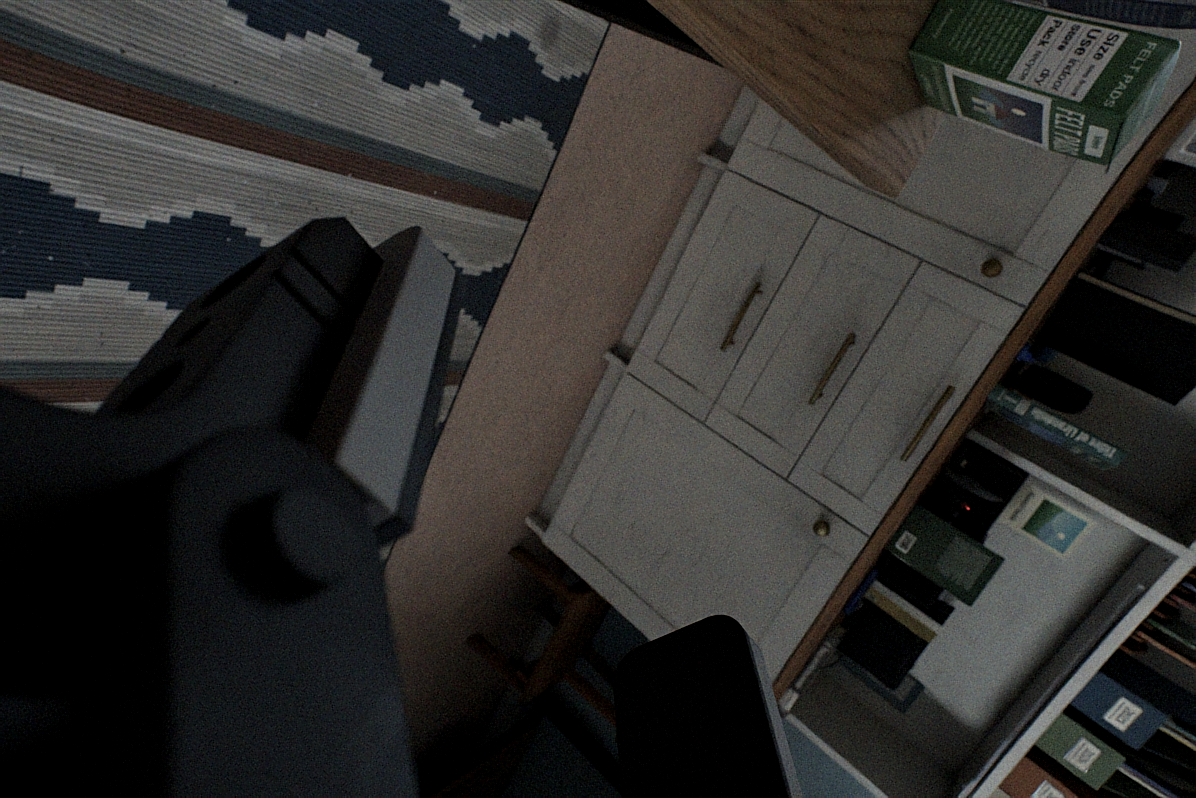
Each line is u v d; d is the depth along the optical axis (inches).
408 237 2.68
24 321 32.62
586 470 74.35
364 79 38.25
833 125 13.19
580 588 81.70
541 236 55.98
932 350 56.45
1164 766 58.49
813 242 60.79
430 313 2.38
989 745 67.10
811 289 61.32
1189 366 51.48
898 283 57.31
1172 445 61.91
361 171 40.98
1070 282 53.71
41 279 32.20
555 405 71.55
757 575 64.94
